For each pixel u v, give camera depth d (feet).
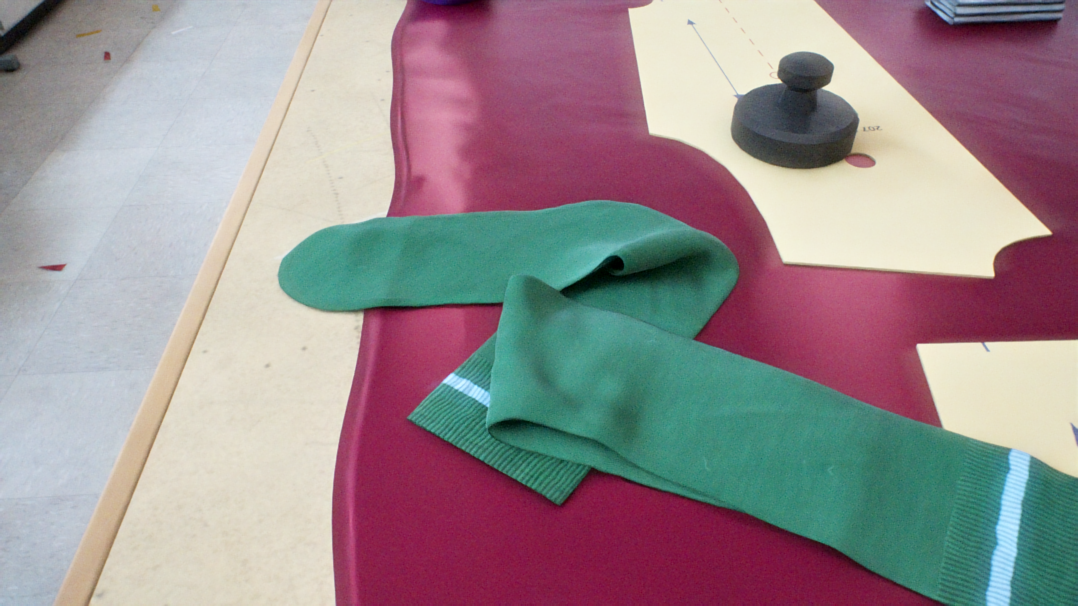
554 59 1.948
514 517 0.949
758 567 0.897
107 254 6.209
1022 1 2.065
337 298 1.254
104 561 0.916
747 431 1.027
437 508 0.959
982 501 0.945
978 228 1.383
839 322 1.209
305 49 2.016
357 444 1.035
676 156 1.589
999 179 1.513
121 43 9.368
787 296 1.257
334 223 1.424
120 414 4.943
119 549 0.924
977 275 1.286
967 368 1.125
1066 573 0.874
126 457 1.028
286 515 0.957
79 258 6.173
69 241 6.346
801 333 1.191
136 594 0.880
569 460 0.996
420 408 1.072
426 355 1.160
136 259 6.157
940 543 0.909
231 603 0.871
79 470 4.617
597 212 1.427
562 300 1.222
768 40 2.011
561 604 0.865
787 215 1.419
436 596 0.872
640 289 1.261
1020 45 1.987
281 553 0.918
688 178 1.526
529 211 1.436
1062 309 1.227
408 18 2.156
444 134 1.663
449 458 1.017
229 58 9.014
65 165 7.246
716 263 1.280
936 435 1.027
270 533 0.938
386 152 1.615
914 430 1.037
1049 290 1.262
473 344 1.178
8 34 9.282
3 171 7.175
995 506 0.939
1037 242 1.359
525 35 2.063
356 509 0.959
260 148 1.635
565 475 0.987
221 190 6.901
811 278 1.290
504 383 1.048
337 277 1.290
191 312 1.245
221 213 6.630
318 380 1.128
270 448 1.035
